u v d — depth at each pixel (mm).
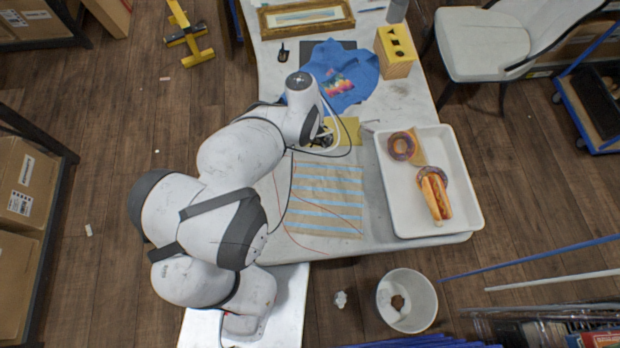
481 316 1421
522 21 1765
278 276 1086
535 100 2158
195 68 2268
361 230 1045
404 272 1469
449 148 1091
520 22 1776
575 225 1810
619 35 2008
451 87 1734
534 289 1671
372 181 1116
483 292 1665
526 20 1745
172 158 1979
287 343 1004
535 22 1684
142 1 2543
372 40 1384
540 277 1696
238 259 441
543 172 1943
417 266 1718
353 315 1620
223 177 478
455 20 1773
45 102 2149
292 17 1403
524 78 2191
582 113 1915
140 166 1957
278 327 1022
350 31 1405
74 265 1719
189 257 478
